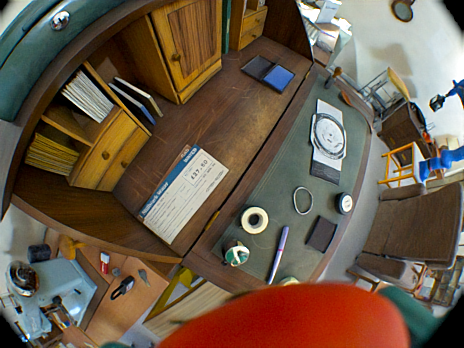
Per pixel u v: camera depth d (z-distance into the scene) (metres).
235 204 0.320
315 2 0.757
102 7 0.072
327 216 0.317
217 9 0.213
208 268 0.283
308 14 0.658
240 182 0.332
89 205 0.195
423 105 0.673
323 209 0.322
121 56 0.281
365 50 0.922
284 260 0.291
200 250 0.293
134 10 0.078
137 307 0.235
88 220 0.163
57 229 0.103
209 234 0.303
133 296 0.244
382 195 0.993
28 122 0.051
